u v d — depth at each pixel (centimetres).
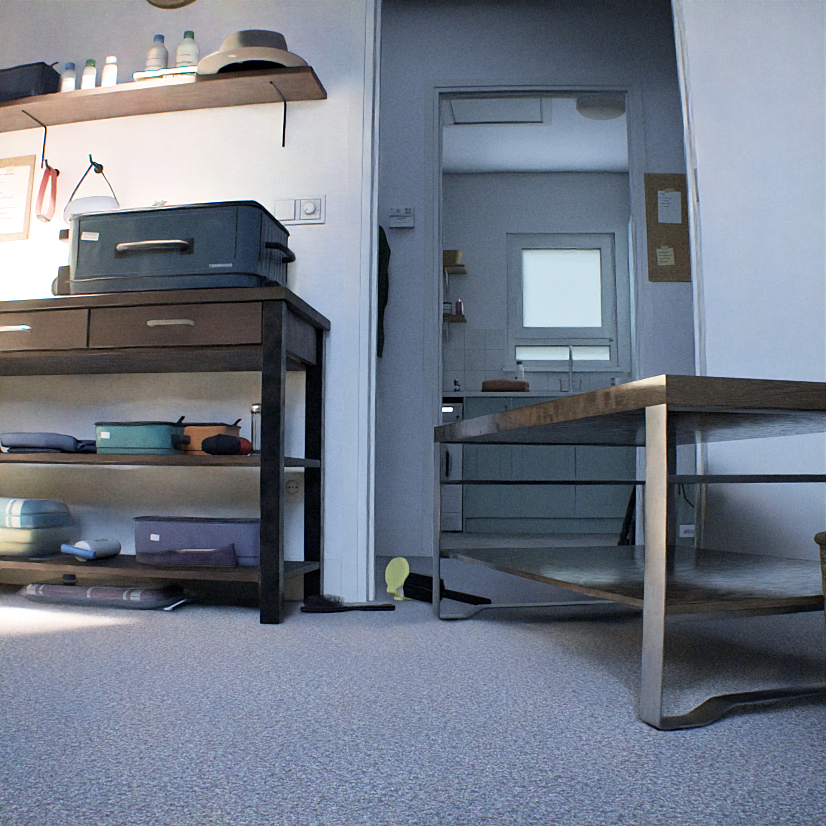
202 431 249.7
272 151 279.2
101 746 110.2
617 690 148.6
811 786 92.6
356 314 272.1
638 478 439.5
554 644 195.6
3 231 288.5
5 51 294.1
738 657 172.9
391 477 451.2
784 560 187.2
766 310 247.4
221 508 275.1
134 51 287.3
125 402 280.6
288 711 134.6
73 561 239.6
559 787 98.8
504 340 738.1
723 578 154.3
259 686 151.4
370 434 275.3
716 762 105.0
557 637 204.8
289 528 272.3
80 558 240.9
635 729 123.0
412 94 460.1
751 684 147.8
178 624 216.3
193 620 223.8
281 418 225.3
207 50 284.0
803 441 242.1
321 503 266.0
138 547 248.3
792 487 242.6
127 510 278.7
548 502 669.2
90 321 233.4
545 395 670.0
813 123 243.8
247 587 271.7
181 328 228.7
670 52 445.2
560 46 452.2
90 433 281.5
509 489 672.3
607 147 677.9
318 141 277.5
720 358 251.5
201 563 236.4
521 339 741.7
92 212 235.6
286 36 280.9
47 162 281.7
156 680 152.3
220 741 116.5
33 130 290.4
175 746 112.8
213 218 231.4
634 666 168.7
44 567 230.1
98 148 286.7
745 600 123.4
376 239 278.1
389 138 460.3
